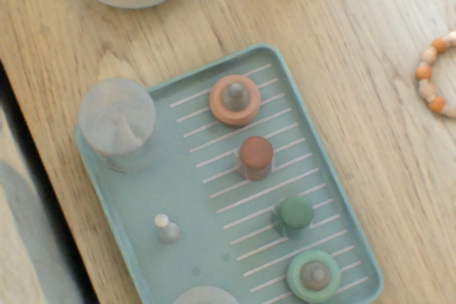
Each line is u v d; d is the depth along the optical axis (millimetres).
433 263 780
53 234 788
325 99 803
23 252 612
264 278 770
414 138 798
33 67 806
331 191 783
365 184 791
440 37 814
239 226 778
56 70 806
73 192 788
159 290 768
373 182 791
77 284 804
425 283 777
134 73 806
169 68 807
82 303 785
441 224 785
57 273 719
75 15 815
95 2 817
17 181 715
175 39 812
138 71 806
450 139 798
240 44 811
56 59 808
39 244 692
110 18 814
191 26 814
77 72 806
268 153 788
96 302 882
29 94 802
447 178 792
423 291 776
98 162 786
